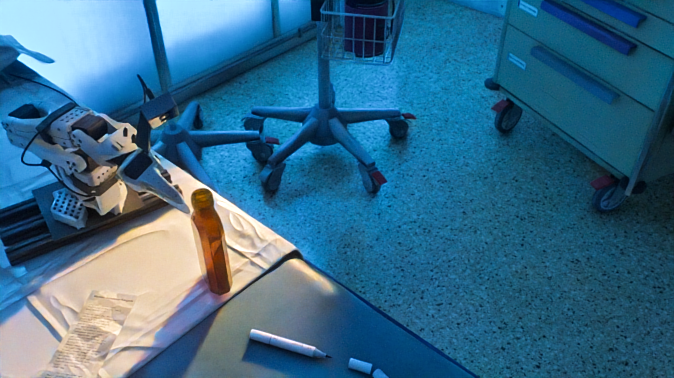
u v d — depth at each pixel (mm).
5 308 821
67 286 850
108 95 2191
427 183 2057
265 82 2568
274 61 2707
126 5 2089
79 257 893
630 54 1653
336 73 2624
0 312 816
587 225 1899
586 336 1582
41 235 895
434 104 2434
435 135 2271
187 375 745
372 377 742
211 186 1862
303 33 2816
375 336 788
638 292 1694
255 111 2192
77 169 815
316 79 2586
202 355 767
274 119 2355
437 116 2368
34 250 881
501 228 1890
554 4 1824
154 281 857
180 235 927
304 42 2845
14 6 1816
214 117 2367
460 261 1785
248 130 2249
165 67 2322
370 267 1768
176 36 2301
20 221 952
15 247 877
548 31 1899
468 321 1620
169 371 749
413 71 2636
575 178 2076
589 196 2004
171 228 939
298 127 2313
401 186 2046
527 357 1534
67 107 819
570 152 2188
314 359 762
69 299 833
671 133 1666
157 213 965
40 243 883
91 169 833
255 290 847
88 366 751
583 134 1895
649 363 1520
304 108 2135
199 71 2459
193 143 2004
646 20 1578
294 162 2148
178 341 783
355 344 779
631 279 1730
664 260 1785
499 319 1624
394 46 1816
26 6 1842
